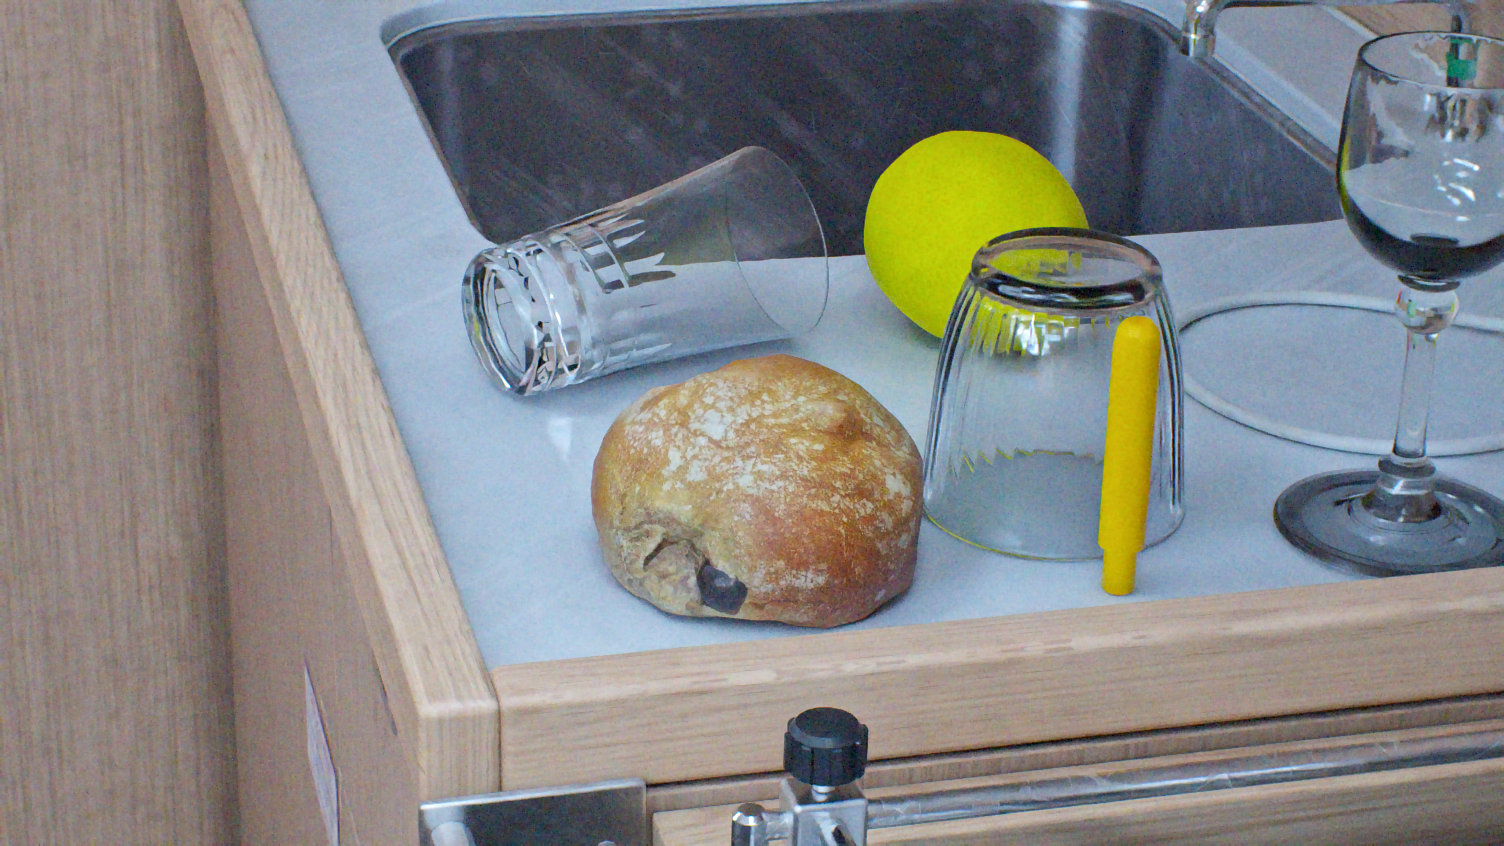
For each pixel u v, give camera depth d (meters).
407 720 0.839
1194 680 0.869
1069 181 1.568
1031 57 1.549
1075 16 1.540
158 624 1.693
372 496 0.929
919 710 0.851
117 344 1.623
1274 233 1.207
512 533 0.953
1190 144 1.463
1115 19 1.529
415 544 0.900
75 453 1.642
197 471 1.663
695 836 0.830
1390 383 1.075
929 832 0.835
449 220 1.199
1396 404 1.058
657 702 0.830
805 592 0.887
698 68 1.510
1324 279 1.163
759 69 1.518
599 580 0.926
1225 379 1.075
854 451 0.897
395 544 0.900
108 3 1.551
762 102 1.524
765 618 0.893
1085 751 0.870
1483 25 1.345
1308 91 1.370
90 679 1.696
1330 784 0.863
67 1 1.545
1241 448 1.023
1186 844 0.856
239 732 1.694
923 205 1.062
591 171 1.514
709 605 0.896
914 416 1.040
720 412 0.898
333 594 1.154
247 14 1.439
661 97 1.510
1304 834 0.865
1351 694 0.885
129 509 1.662
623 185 1.521
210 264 1.618
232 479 1.597
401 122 1.304
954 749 0.860
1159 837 0.853
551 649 0.886
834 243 1.559
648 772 0.838
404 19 1.454
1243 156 1.406
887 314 1.122
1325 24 1.464
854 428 0.902
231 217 1.470
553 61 1.491
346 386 1.002
